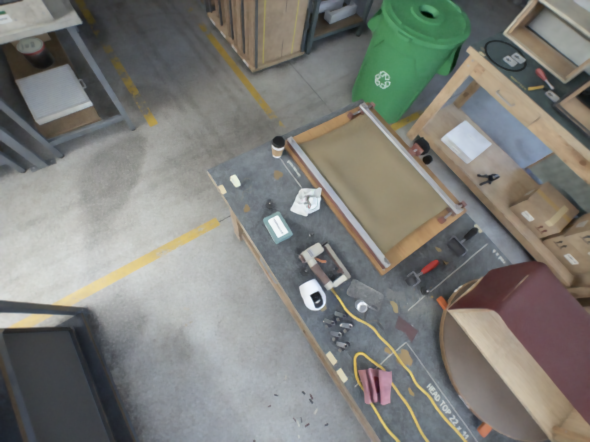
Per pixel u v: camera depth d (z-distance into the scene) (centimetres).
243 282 188.1
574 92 151.1
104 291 175.0
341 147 129.9
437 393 98.0
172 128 228.8
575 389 75.5
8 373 98.0
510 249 225.1
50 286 172.1
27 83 200.1
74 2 271.8
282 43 256.0
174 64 256.5
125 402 154.4
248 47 250.9
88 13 268.2
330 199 119.6
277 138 119.3
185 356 166.9
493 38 181.8
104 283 176.7
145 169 211.4
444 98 210.1
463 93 248.6
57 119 197.0
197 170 216.7
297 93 261.8
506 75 168.0
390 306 108.0
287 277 107.3
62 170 202.6
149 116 230.5
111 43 256.8
